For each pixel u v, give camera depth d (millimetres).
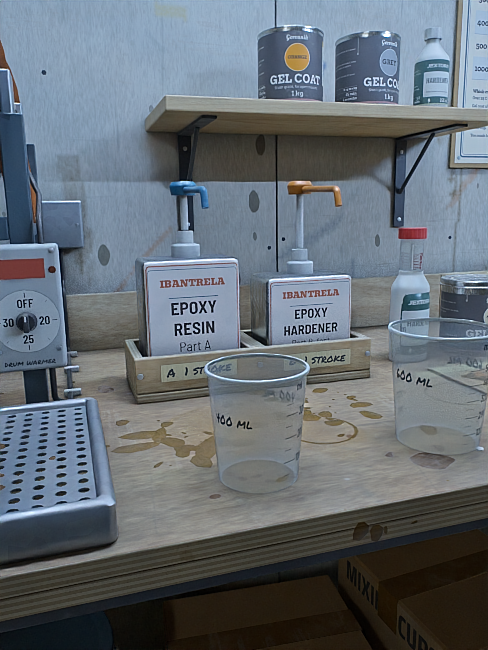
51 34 921
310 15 1043
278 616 909
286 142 1074
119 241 1015
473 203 1225
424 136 1125
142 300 712
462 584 887
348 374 784
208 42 998
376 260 1179
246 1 1004
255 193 1074
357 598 965
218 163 1043
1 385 794
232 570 425
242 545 421
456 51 1138
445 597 858
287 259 1119
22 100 927
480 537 1012
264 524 426
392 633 874
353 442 574
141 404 702
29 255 575
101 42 946
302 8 1036
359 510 448
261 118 875
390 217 1170
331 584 984
